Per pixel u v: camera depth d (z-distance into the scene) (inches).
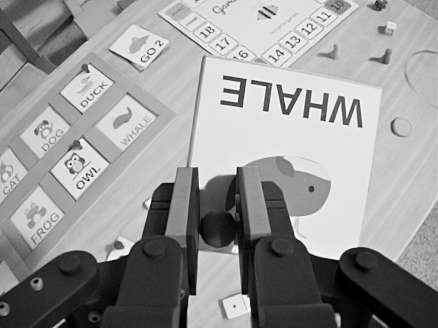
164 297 2.69
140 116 20.79
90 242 18.35
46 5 48.66
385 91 19.56
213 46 22.19
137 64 22.35
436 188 16.99
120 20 24.50
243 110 4.92
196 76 21.59
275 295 2.69
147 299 2.67
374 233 16.63
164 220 3.89
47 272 2.88
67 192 19.27
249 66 4.90
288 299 2.65
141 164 19.74
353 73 20.29
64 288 2.73
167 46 22.67
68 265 2.89
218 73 4.88
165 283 2.82
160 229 3.75
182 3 24.14
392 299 2.57
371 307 2.66
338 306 2.92
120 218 18.67
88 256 3.08
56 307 2.57
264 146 4.97
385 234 16.53
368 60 20.53
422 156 17.77
